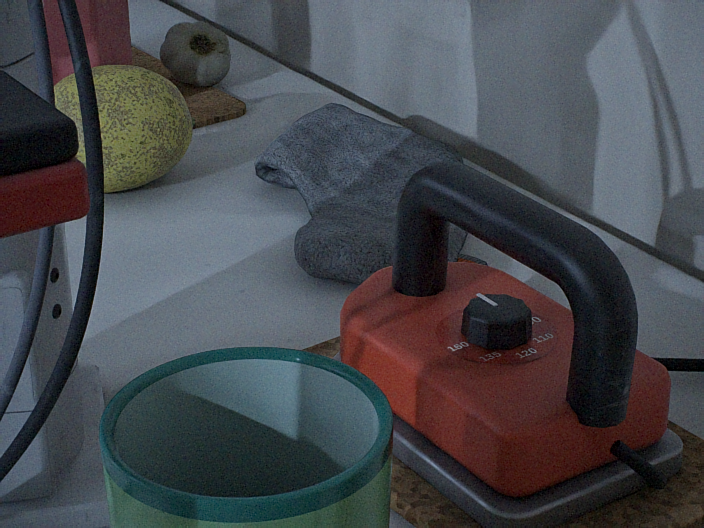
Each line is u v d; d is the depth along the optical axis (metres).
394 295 0.662
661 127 0.824
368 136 0.904
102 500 0.596
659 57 0.812
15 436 0.584
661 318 0.753
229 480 0.520
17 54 0.537
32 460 0.590
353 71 1.072
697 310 0.760
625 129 0.848
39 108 0.337
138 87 0.866
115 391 0.694
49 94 0.491
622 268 0.562
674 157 0.821
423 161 0.889
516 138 0.934
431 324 0.638
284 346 0.730
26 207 0.331
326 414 0.503
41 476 0.594
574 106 0.880
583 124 0.877
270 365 0.505
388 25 1.021
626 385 0.572
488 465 0.580
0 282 0.556
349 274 0.773
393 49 1.023
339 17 1.070
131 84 0.865
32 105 0.339
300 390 0.505
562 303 0.768
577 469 0.588
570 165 0.897
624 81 0.839
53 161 0.333
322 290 0.782
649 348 0.726
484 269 0.684
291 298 0.774
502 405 0.580
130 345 0.732
